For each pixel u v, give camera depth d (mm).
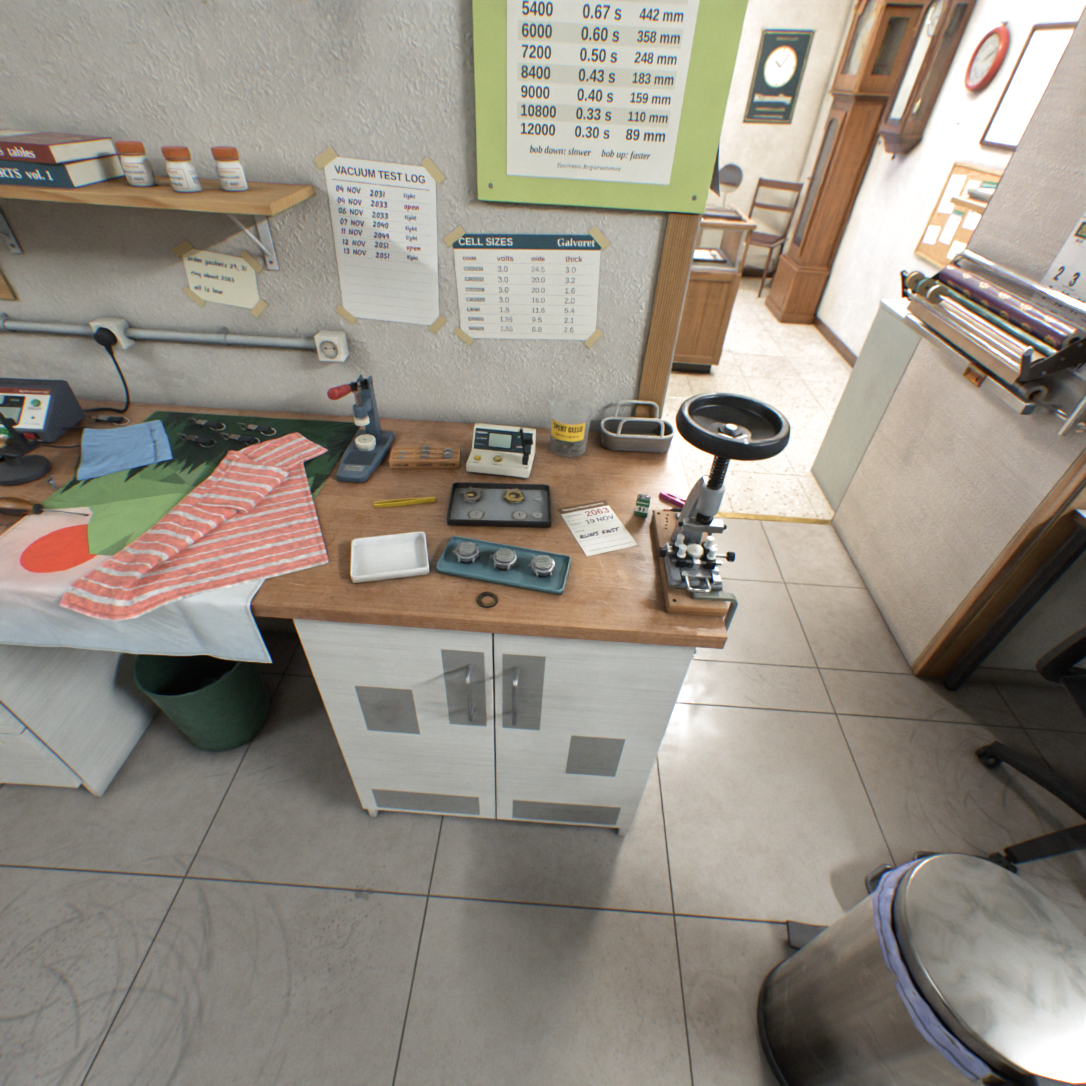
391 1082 1110
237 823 1466
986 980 725
